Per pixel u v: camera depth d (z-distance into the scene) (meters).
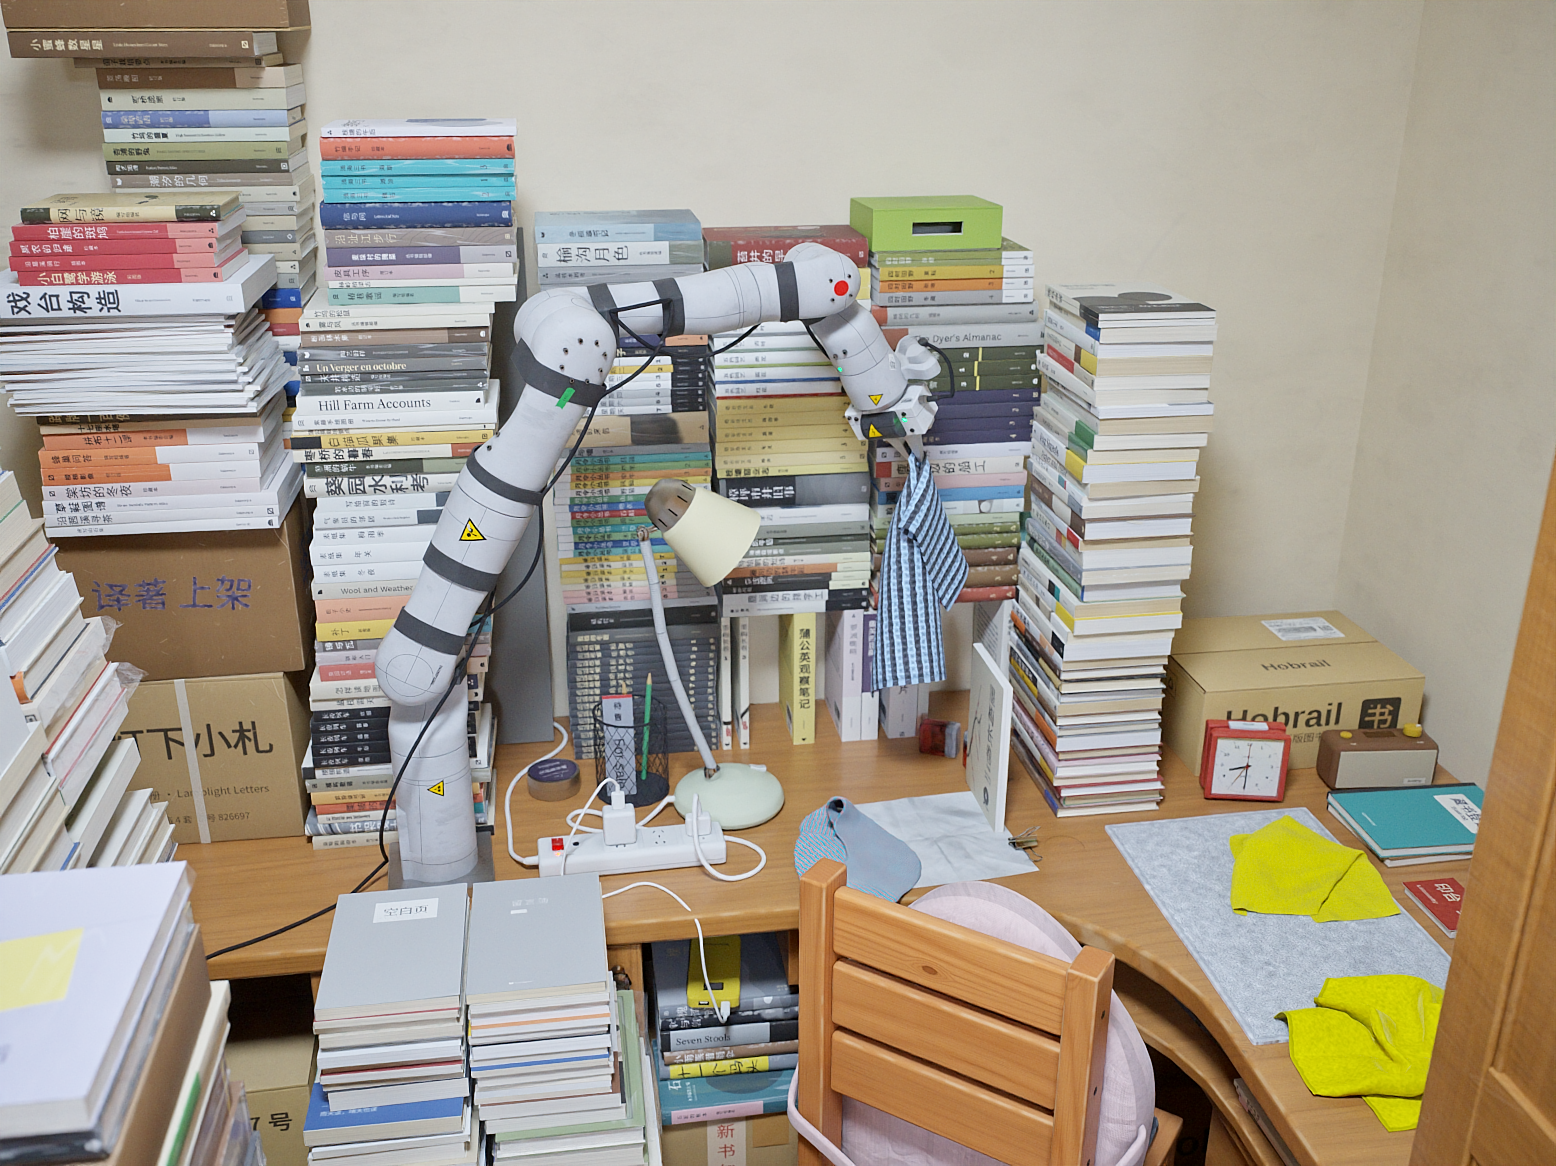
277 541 1.766
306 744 1.952
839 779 2.055
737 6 1.914
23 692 1.265
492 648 2.109
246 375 1.637
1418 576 2.142
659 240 1.858
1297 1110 1.434
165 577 1.758
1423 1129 1.133
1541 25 1.813
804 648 2.098
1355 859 1.818
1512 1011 1.022
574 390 1.549
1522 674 0.984
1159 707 1.925
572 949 1.520
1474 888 1.051
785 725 2.211
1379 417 2.221
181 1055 0.967
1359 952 1.669
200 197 1.634
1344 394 2.253
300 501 1.883
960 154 2.029
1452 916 1.717
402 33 1.865
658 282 1.610
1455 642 2.061
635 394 1.923
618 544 1.996
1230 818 1.947
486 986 1.463
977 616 2.267
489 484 1.580
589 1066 1.505
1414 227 2.103
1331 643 2.165
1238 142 2.082
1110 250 2.112
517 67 1.900
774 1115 1.891
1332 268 2.174
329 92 1.877
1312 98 2.075
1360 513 2.289
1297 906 1.748
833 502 2.029
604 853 1.814
